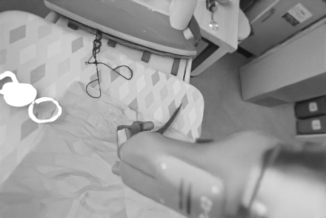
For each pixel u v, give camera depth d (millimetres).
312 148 54
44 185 165
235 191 64
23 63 190
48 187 166
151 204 203
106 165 195
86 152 190
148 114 239
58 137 181
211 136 1388
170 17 242
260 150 67
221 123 1481
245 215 55
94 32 256
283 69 1325
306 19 1352
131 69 249
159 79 265
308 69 1149
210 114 1455
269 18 1416
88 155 190
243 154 69
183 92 279
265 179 53
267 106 1786
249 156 67
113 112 216
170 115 255
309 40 1181
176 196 81
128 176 107
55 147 178
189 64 337
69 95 199
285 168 52
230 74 1742
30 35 202
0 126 165
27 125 174
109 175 193
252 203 53
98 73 225
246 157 68
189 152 85
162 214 205
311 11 1286
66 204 168
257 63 1591
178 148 90
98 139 199
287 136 1859
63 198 169
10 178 156
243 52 1902
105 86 223
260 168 59
